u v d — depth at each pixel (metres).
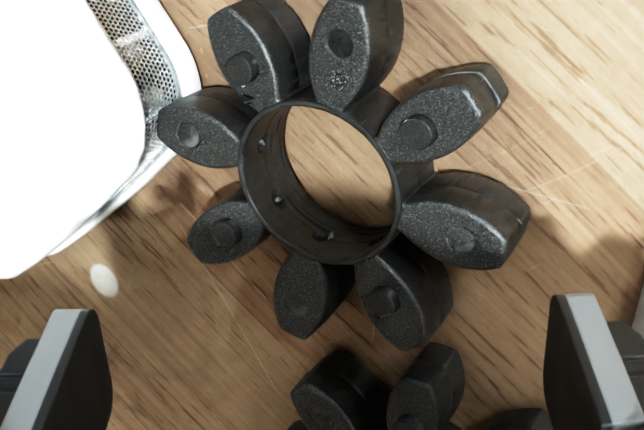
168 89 0.246
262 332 0.283
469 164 0.226
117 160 0.238
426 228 0.212
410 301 0.222
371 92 0.222
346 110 0.212
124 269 0.302
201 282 0.287
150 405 0.325
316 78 0.210
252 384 0.295
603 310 0.224
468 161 0.226
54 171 0.249
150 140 0.246
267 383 0.291
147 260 0.295
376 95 0.223
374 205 0.245
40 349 0.143
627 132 0.203
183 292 0.293
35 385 0.134
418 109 0.201
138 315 0.308
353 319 0.264
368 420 0.254
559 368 0.148
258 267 0.273
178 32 0.250
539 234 0.225
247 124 0.233
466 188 0.215
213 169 0.266
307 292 0.237
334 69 0.207
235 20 0.214
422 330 0.224
